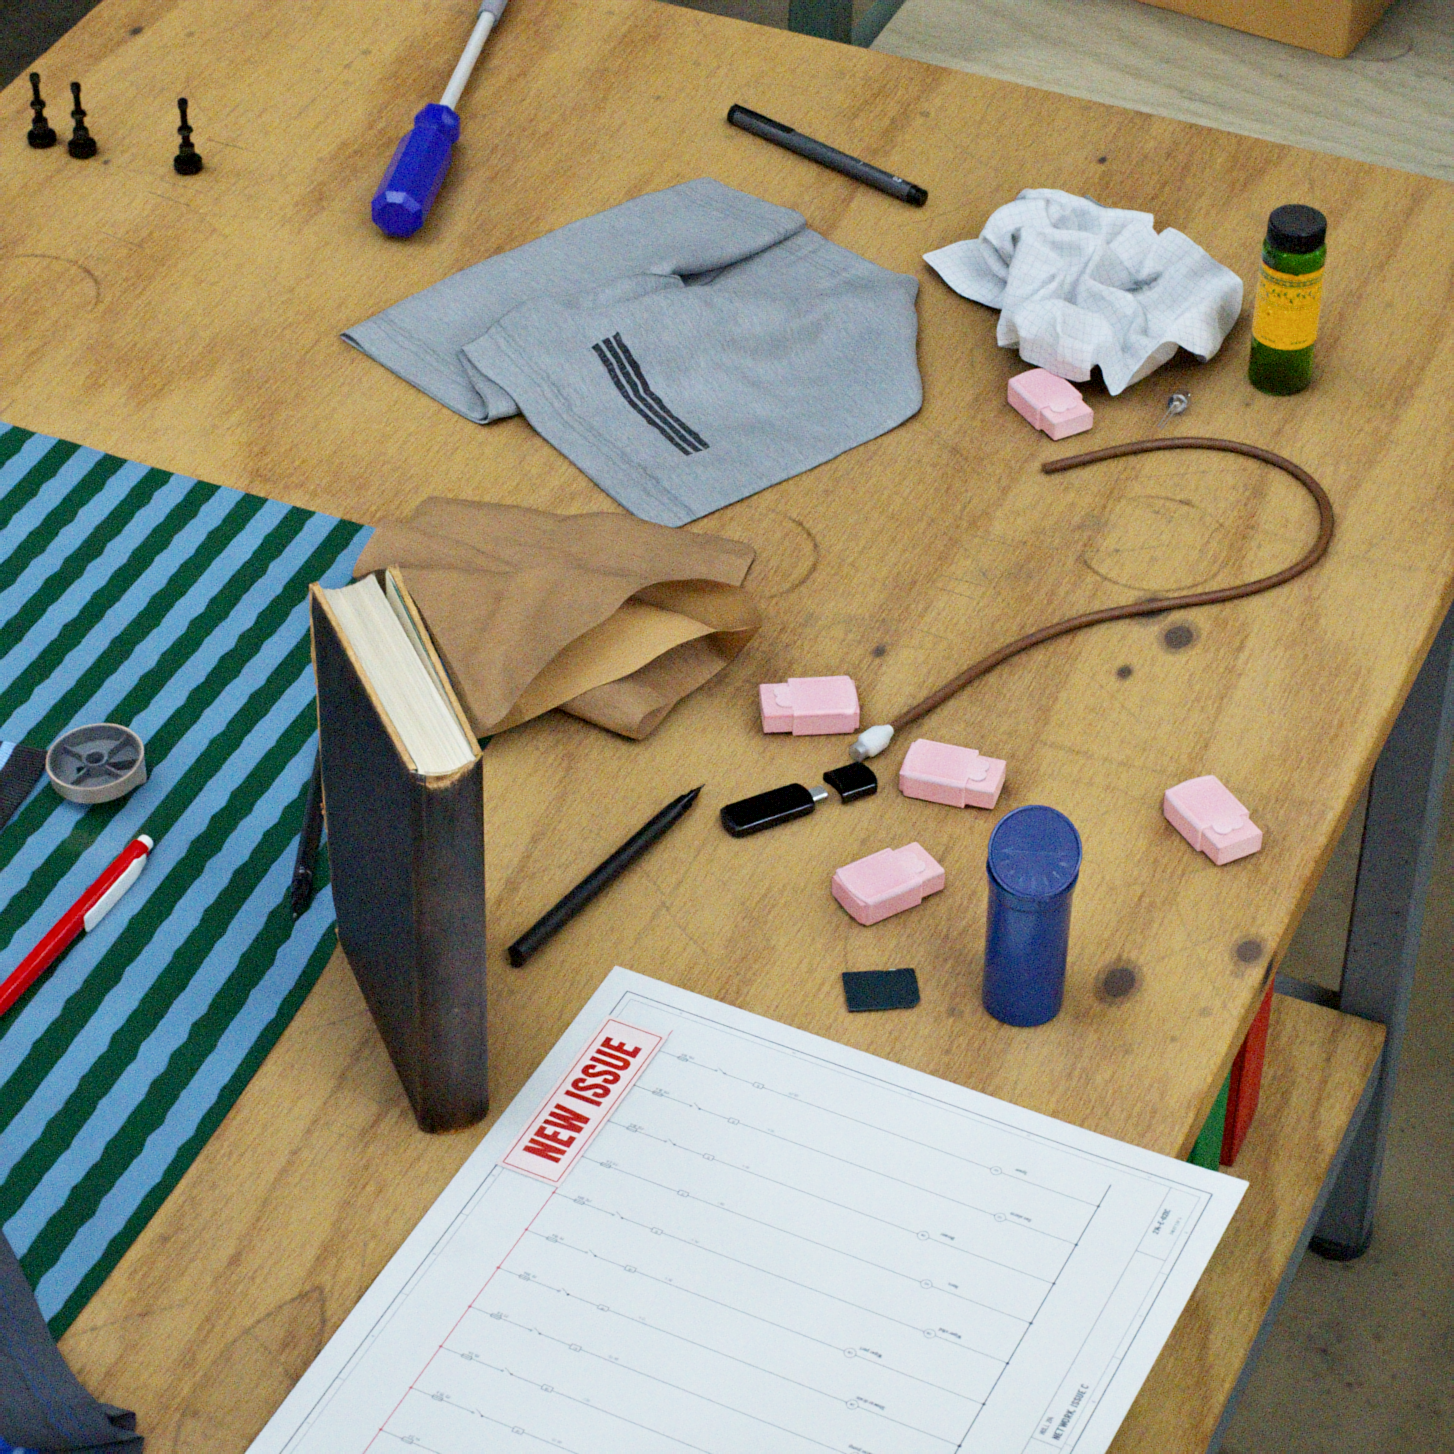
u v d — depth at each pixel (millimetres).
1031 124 2291
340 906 1724
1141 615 1941
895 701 1888
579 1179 1645
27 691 1886
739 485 2015
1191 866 1800
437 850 1562
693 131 2281
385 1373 1563
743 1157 1656
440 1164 1653
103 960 1744
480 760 1547
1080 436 2055
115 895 1768
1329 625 1936
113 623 1926
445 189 2231
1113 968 1748
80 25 2366
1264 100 3469
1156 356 2078
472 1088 1654
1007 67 3507
